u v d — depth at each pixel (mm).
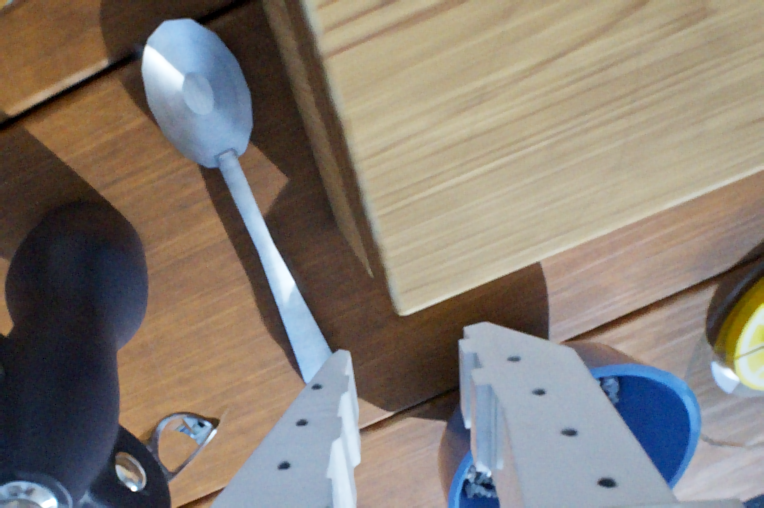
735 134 140
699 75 130
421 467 273
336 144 137
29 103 169
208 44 161
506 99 127
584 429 78
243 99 171
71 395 111
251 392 236
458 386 255
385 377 242
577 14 120
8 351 115
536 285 229
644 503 66
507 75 125
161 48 160
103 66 167
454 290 152
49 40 161
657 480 68
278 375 233
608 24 122
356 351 233
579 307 238
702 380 271
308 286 214
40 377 111
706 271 237
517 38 121
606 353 197
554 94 128
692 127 137
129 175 184
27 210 185
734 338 249
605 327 247
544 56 124
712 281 242
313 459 86
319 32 115
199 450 165
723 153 142
